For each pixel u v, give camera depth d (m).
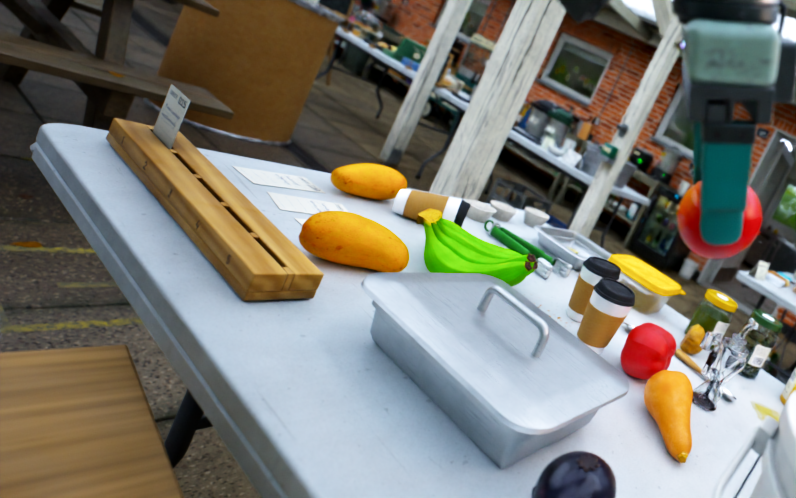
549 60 6.058
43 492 0.254
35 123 1.635
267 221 0.465
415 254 0.631
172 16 4.234
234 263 0.393
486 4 6.604
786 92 0.257
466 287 0.474
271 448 0.289
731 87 0.220
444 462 0.338
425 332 0.370
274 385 0.326
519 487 0.351
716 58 0.211
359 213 0.664
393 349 0.400
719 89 0.219
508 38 1.220
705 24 0.205
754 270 2.261
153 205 0.446
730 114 0.227
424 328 0.375
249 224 0.444
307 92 2.639
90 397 0.311
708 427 0.590
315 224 0.476
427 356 0.375
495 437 0.350
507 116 1.276
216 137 2.281
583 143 4.992
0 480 0.250
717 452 0.544
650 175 4.732
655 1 2.521
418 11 7.033
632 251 4.721
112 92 1.322
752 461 0.565
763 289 2.137
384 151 3.197
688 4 0.219
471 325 0.410
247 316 0.374
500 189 4.366
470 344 0.382
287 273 0.403
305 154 2.674
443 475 0.327
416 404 0.377
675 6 0.229
